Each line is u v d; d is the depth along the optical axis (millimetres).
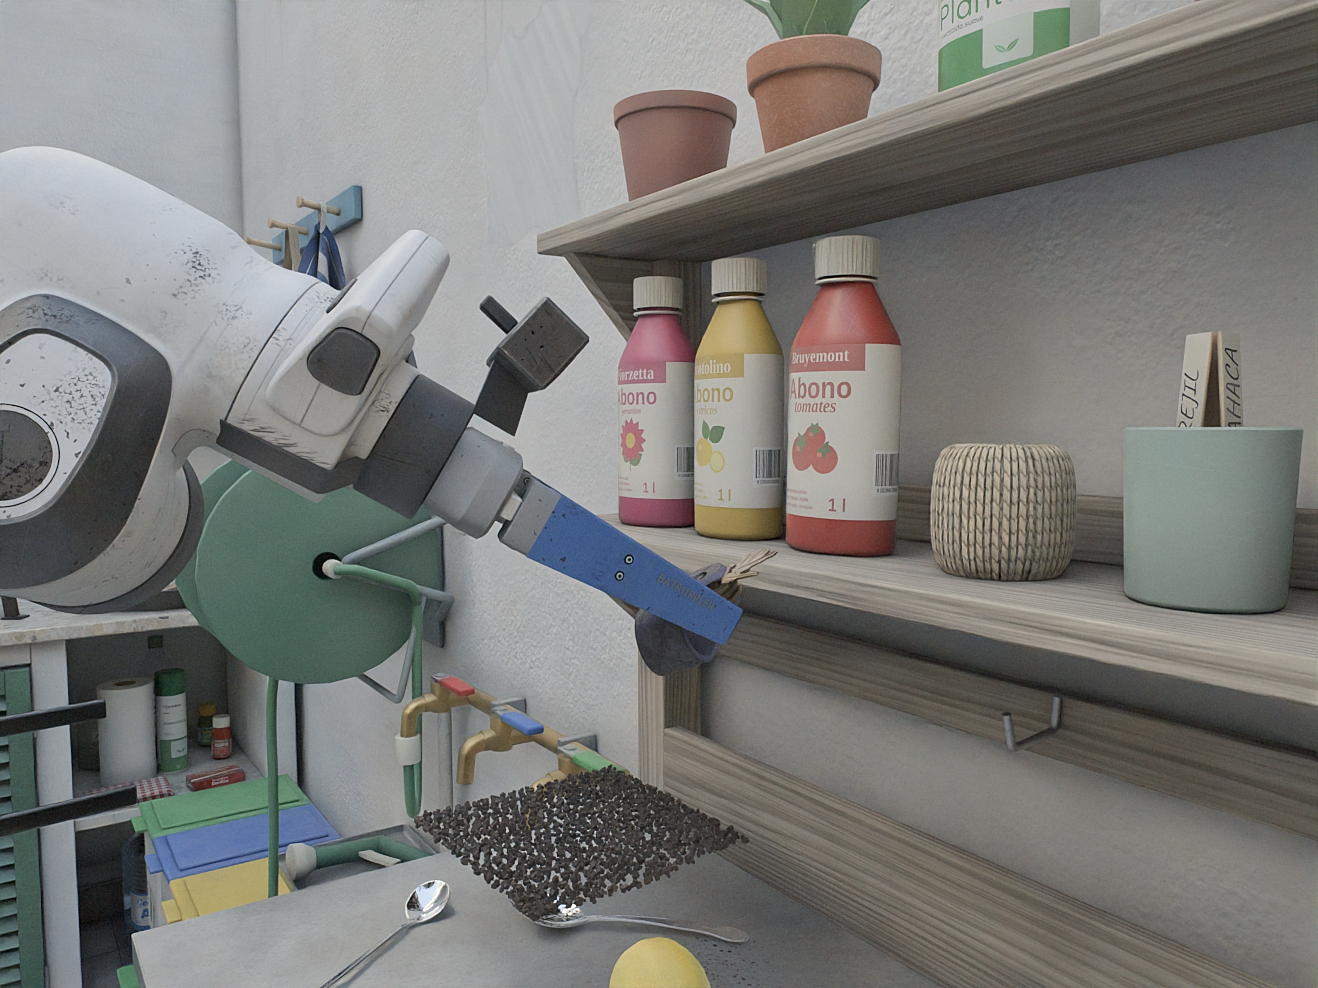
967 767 693
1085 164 559
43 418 350
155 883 1879
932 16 690
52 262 371
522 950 689
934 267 698
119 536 372
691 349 778
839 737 798
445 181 1421
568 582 1167
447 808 782
